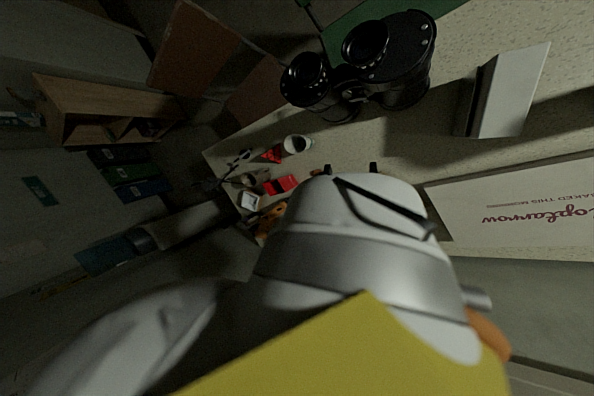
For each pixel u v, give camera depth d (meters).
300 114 0.552
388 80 0.197
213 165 0.871
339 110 0.372
